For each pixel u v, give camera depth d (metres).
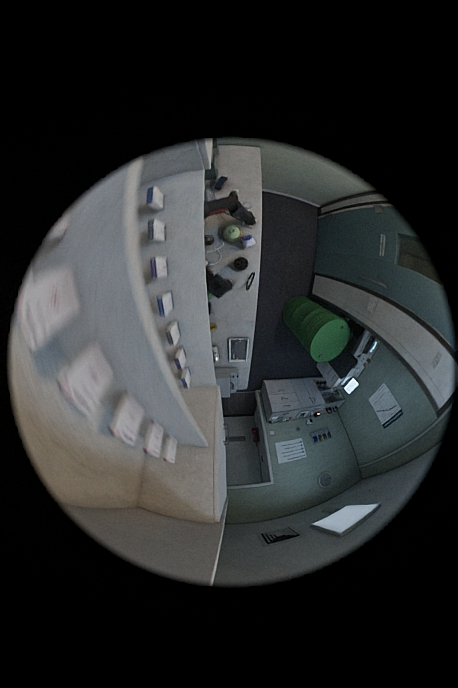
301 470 1.655
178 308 0.394
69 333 0.096
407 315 0.320
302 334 1.394
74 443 0.109
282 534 0.528
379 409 1.295
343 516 0.386
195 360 0.545
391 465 0.613
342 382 1.977
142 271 0.293
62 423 0.095
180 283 0.340
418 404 0.498
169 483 0.304
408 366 0.357
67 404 0.121
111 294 0.083
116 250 0.058
